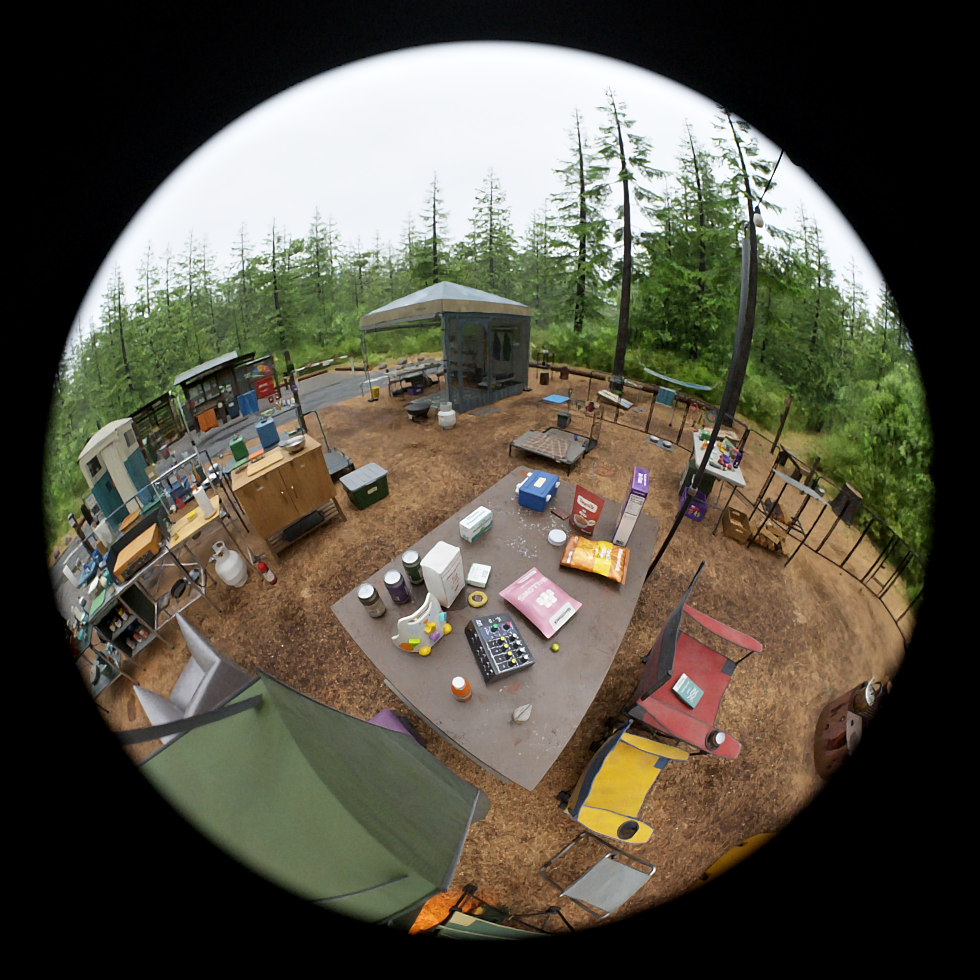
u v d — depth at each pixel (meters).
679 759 0.571
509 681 0.614
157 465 4.447
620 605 0.796
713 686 0.864
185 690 0.529
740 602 1.578
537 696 0.573
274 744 0.127
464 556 1.004
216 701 0.531
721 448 2.455
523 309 5.405
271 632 1.461
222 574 1.543
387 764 0.264
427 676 0.621
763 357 7.146
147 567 0.811
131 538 0.822
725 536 2.270
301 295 16.134
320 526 2.517
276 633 1.465
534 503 1.207
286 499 1.876
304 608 1.701
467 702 0.563
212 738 0.093
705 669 0.959
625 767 0.711
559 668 0.638
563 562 0.928
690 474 2.736
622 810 0.504
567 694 0.570
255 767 0.094
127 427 1.608
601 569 0.871
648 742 0.698
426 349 15.016
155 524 1.017
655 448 4.093
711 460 2.225
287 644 1.415
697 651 1.045
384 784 0.183
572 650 0.682
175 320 7.404
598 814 0.460
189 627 0.712
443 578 0.726
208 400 6.141
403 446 4.055
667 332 8.656
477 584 0.879
